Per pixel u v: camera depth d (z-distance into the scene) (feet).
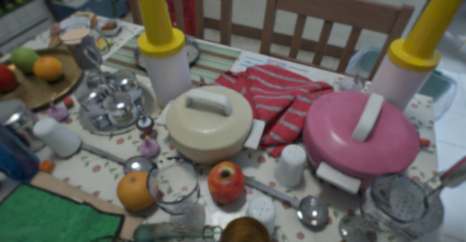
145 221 1.528
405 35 5.650
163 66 1.721
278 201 1.611
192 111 1.620
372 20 2.531
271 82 2.194
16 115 1.634
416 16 5.303
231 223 1.242
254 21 6.845
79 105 2.131
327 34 2.818
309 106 1.857
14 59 2.242
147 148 1.760
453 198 4.261
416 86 1.692
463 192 4.329
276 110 1.867
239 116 1.612
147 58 1.695
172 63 1.727
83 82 2.314
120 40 2.744
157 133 1.947
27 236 1.372
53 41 2.592
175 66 1.758
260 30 6.967
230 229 1.286
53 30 2.731
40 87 2.261
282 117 1.900
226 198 1.473
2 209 1.537
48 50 2.549
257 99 1.953
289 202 1.607
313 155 1.561
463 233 3.899
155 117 2.049
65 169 1.747
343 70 2.988
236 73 2.293
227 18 3.077
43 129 1.615
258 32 7.035
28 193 1.603
